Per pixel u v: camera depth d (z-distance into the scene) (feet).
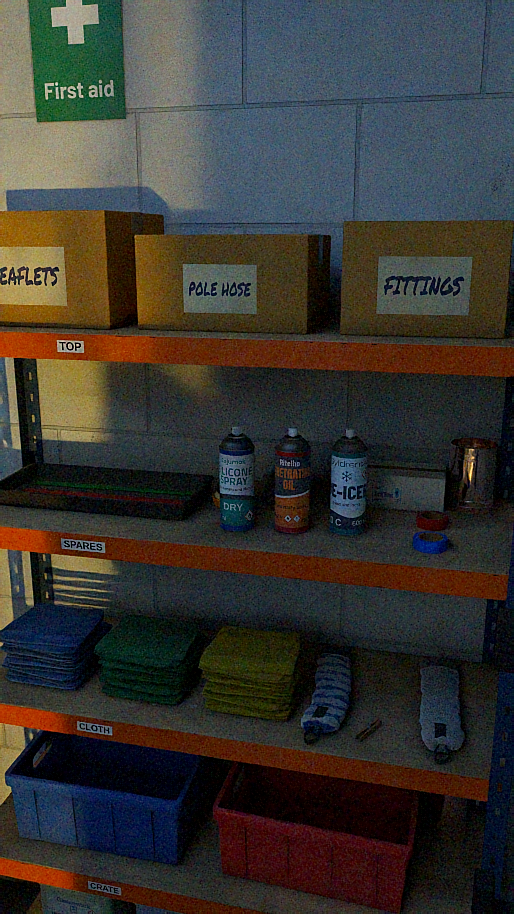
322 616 5.794
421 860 5.404
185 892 5.138
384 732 4.772
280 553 4.308
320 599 5.762
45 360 5.803
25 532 4.677
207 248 4.221
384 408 5.278
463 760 4.515
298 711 4.985
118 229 4.434
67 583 6.270
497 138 4.688
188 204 5.243
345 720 4.892
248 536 4.547
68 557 6.203
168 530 4.641
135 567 6.077
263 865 5.158
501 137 4.681
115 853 5.441
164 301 4.357
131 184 5.302
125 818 5.320
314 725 4.767
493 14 4.526
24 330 4.407
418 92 4.724
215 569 4.429
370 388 5.266
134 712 4.975
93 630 5.405
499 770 4.314
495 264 3.931
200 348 4.111
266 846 5.101
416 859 5.412
